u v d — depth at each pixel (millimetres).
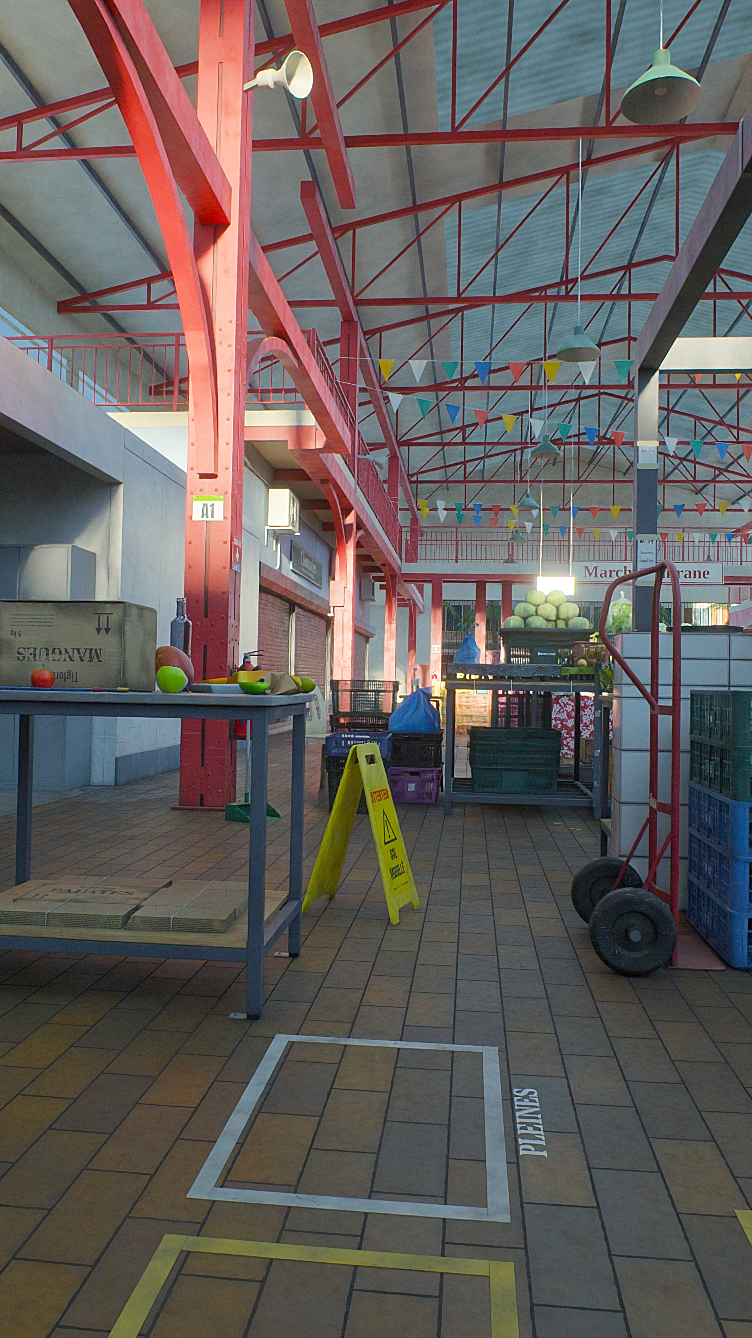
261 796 2263
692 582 25218
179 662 2489
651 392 3548
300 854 2780
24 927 2339
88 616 2511
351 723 7820
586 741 8559
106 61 4199
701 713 3162
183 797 5886
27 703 2330
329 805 5845
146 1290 1239
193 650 5901
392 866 3275
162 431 11891
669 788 3449
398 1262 1313
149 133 4595
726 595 37686
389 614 24984
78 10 3920
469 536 38794
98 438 6629
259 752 2266
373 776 3331
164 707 2294
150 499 7726
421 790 6383
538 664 5792
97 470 6704
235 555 5991
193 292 5381
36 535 7178
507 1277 1283
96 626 2509
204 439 5798
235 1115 1753
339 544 15266
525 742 6025
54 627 2520
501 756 6037
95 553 7105
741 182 2216
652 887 2906
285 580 14176
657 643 2924
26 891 2730
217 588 5895
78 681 2510
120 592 7104
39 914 2368
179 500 8491
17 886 2792
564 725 10307
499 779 6054
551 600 6473
